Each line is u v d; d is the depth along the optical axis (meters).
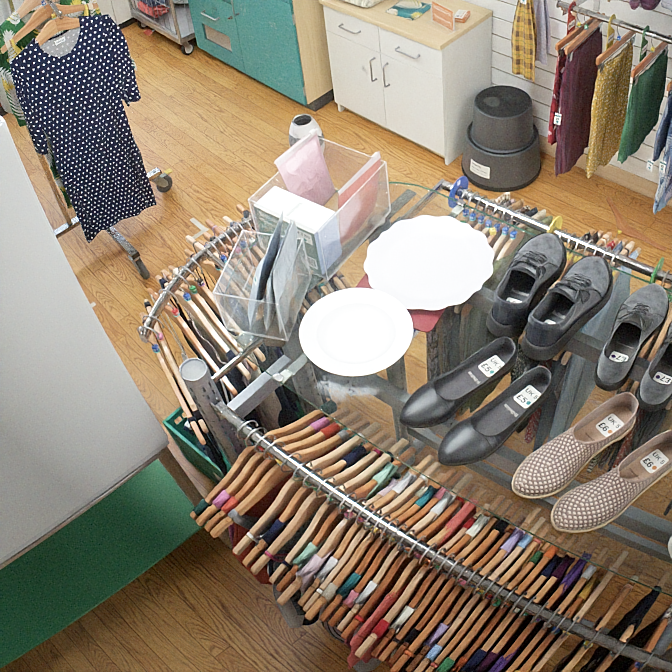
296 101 4.292
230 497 1.214
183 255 3.216
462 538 1.100
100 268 3.121
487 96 3.533
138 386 2.546
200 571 1.847
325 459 1.259
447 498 1.191
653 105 2.932
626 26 2.761
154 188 3.637
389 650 0.927
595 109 2.852
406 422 1.147
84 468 1.322
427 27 3.493
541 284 1.404
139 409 1.429
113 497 1.880
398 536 1.017
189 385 1.232
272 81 4.245
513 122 3.393
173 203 3.535
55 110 2.475
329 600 1.019
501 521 1.139
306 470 1.138
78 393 1.273
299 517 1.144
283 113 4.200
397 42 3.562
